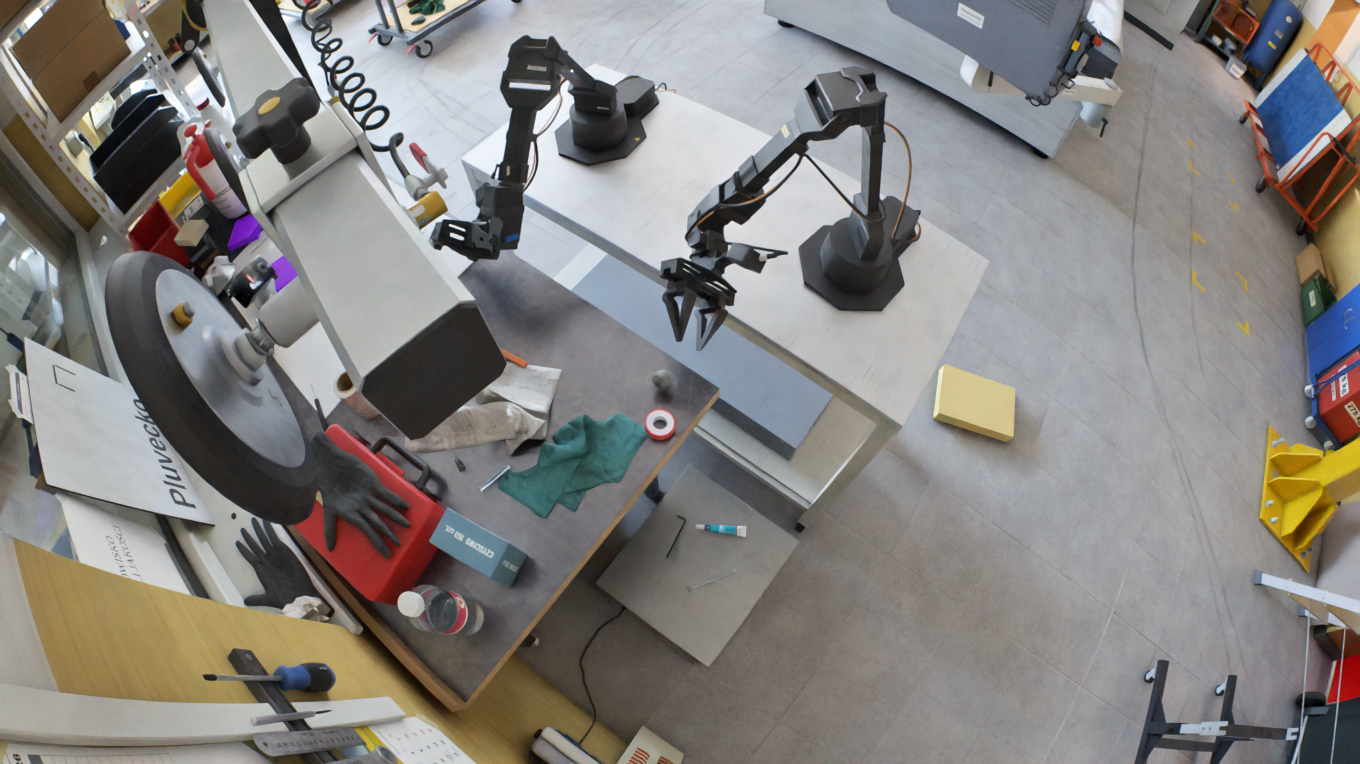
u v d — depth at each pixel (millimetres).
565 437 953
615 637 1612
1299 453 1641
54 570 235
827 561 1712
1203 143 2934
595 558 1708
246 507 248
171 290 249
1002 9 1184
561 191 1150
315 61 2968
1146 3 3500
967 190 2388
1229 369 2048
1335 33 2094
